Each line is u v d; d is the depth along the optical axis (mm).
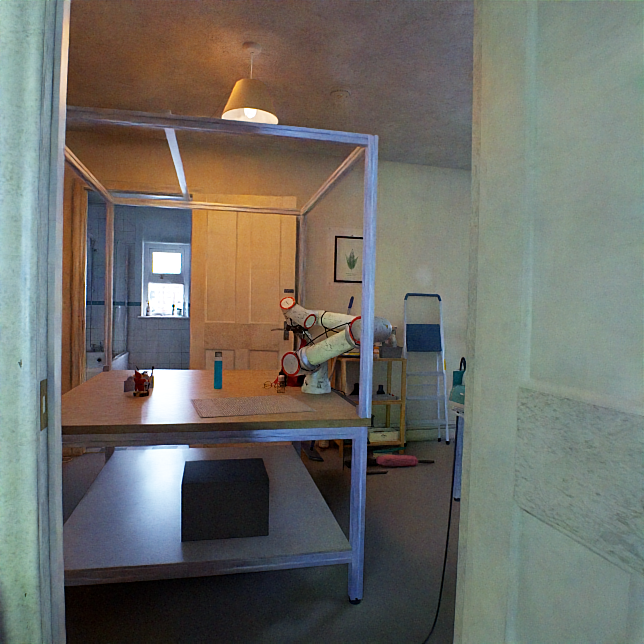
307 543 1883
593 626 662
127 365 6192
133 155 3660
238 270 3726
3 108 701
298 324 2462
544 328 777
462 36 2216
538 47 790
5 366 716
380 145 3771
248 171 3878
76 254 3570
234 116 2444
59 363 810
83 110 1580
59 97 772
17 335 725
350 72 2603
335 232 4072
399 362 4254
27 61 715
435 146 3755
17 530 732
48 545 786
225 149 3827
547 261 772
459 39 2242
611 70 649
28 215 722
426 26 2146
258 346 3749
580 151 705
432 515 2721
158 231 6292
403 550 2310
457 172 4330
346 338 2073
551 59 762
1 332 712
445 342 4357
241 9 2051
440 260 4317
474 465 999
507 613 832
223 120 1682
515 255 833
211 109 3138
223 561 1745
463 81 2664
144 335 6283
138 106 3098
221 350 3750
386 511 2767
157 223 6285
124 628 1675
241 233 3718
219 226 3720
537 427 773
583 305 699
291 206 3725
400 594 1940
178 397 2161
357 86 2768
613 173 648
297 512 2174
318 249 4041
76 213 3558
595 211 679
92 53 2426
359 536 1866
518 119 825
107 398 2089
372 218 1819
